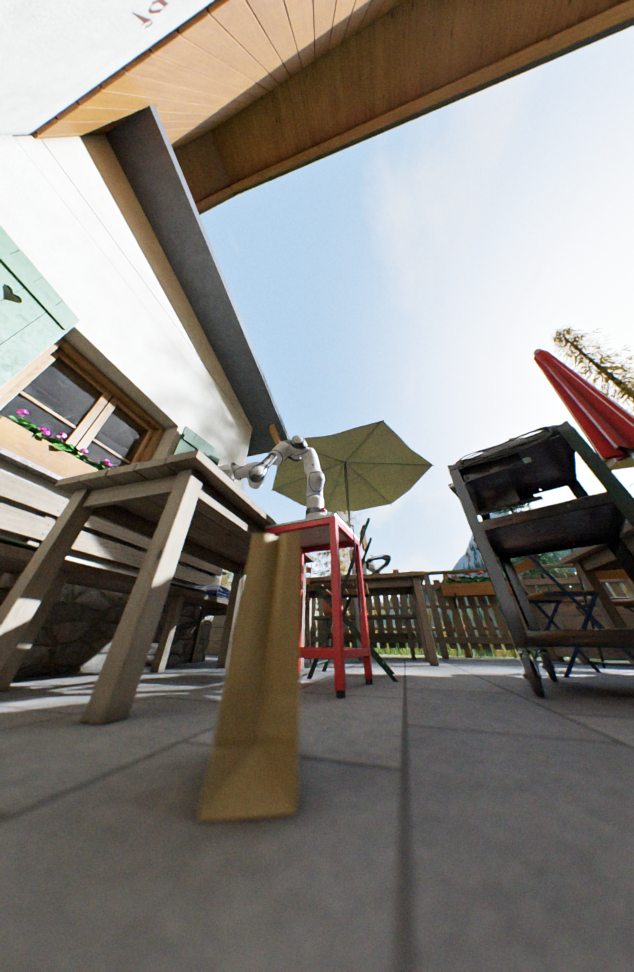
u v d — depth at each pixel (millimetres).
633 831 250
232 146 4791
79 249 1818
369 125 3685
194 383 2826
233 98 3222
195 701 769
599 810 281
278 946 153
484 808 282
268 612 384
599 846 231
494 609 3229
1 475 1220
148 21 1188
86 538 1522
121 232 2198
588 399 1950
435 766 378
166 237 2614
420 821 261
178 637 2083
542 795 308
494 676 1429
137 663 637
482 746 453
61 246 1703
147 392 2189
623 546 1332
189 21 1332
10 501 1271
